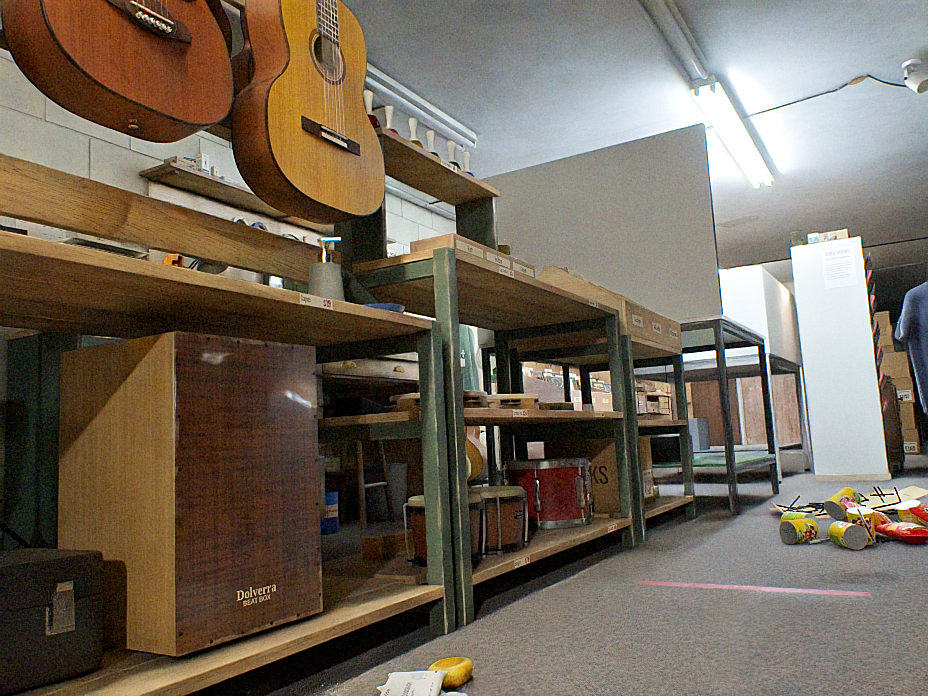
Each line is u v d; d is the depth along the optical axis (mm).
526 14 3230
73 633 1031
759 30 3462
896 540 2462
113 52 1089
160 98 1149
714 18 3341
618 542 2770
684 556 2385
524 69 3710
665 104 4193
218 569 1153
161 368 1145
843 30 3502
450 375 1704
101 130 3439
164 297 1172
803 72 3899
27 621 989
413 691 1050
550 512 2455
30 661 986
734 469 3452
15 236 879
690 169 3651
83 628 1044
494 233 2367
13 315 1249
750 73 3879
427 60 3573
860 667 1221
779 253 7979
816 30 3489
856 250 5150
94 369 1235
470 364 5915
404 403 1842
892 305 12813
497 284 2094
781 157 5120
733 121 4275
